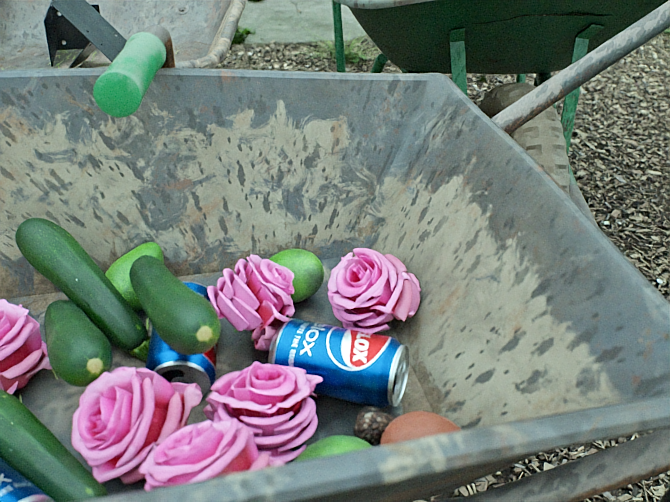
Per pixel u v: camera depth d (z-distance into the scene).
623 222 1.508
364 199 0.821
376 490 0.450
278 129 0.780
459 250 0.680
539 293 0.572
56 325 0.602
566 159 1.063
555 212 0.589
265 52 2.442
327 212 0.814
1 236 0.741
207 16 1.573
